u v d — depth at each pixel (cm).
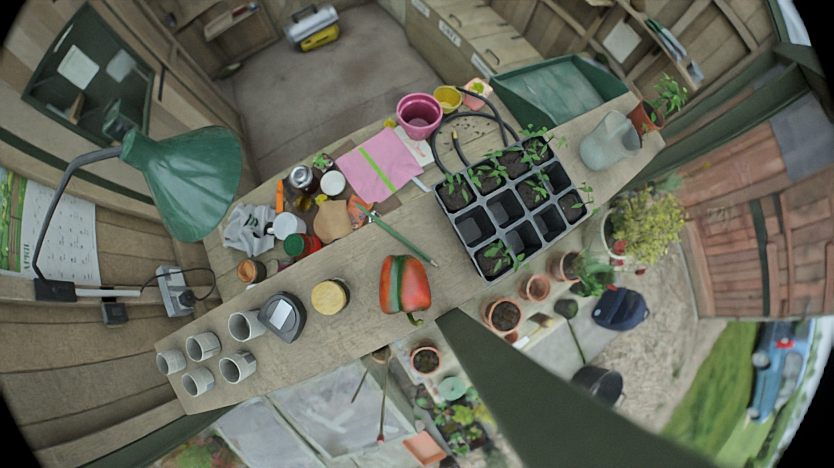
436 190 40.1
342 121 185.5
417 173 83.1
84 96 56.1
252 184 155.5
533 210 37.6
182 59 101.4
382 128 88.2
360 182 83.8
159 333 43.5
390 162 85.1
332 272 40.5
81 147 27.4
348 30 207.2
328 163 80.0
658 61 66.0
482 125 88.9
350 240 41.5
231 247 79.5
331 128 184.3
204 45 157.4
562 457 5.6
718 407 111.9
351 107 188.0
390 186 83.4
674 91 30.4
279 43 205.8
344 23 209.8
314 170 84.9
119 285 36.2
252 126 185.7
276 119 186.6
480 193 39.1
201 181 23.7
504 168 35.9
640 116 41.5
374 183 83.6
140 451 15.4
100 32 38.7
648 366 146.8
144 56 58.8
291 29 171.4
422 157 86.0
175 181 21.2
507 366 15.0
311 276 40.3
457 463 127.4
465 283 40.3
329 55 200.0
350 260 40.9
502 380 13.7
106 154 13.2
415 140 86.6
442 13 133.0
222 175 25.7
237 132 161.4
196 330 37.5
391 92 190.9
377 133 87.8
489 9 135.7
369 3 216.9
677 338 150.6
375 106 188.1
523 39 129.9
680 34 45.5
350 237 41.6
